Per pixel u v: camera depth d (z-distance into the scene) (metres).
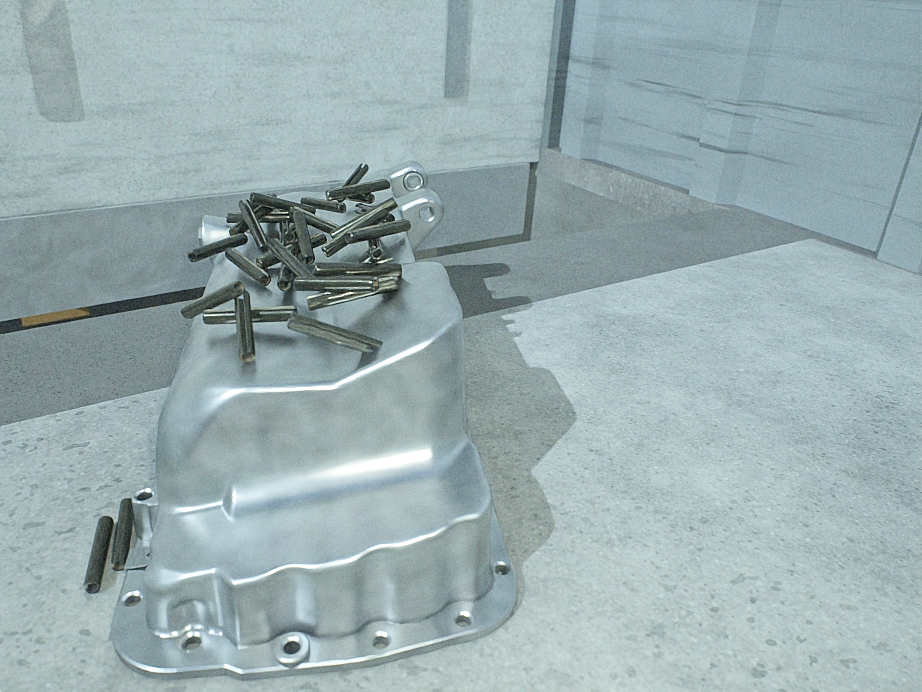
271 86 1.026
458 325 0.346
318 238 0.467
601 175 1.235
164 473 0.335
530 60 1.257
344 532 0.316
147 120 0.953
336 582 0.305
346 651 0.311
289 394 0.328
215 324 0.373
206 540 0.320
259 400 0.326
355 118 1.120
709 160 1.043
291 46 1.018
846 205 0.912
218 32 0.956
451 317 0.344
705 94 1.055
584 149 1.266
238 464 0.336
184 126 0.983
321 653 0.309
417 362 0.334
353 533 0.315
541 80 1.289
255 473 0.339
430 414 0.345
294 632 0.314
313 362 0.347
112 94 0.916
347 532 0.316
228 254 0.447
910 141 0.830
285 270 0.419
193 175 1.018
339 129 1.113
